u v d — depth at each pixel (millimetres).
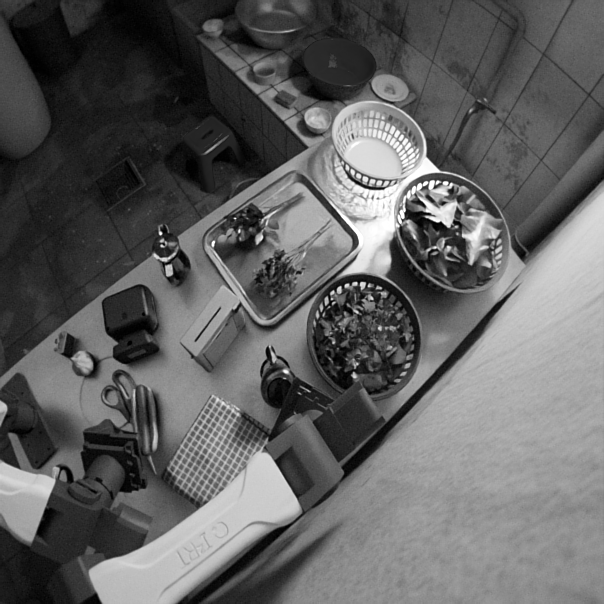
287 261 779
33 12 1786
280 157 1659
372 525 316
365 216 848
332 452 371
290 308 740
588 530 105
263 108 1524
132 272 782
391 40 1435
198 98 2041
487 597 123
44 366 699
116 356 650
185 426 671
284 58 1566
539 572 110
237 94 1662
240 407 687
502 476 199
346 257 784
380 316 649
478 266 711
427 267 712
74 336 726
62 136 1940
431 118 1512
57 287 1588
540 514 139
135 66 2170
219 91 1825
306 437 330
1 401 532
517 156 1244
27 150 1859
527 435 213
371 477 492
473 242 700
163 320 745
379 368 640
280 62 1554
